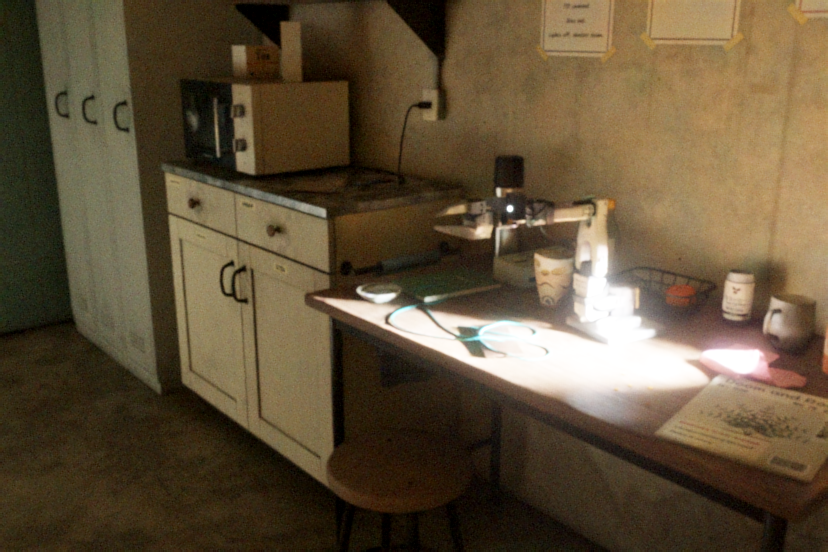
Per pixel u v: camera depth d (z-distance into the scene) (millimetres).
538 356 1483
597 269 1521
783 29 1559
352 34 2577
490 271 2009
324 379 2198
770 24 1576
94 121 3009
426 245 2274
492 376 1406
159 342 2984
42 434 2743
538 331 1607
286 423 2425
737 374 1365
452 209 1381
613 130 1894
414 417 2390
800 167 1581
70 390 3079
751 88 1627
